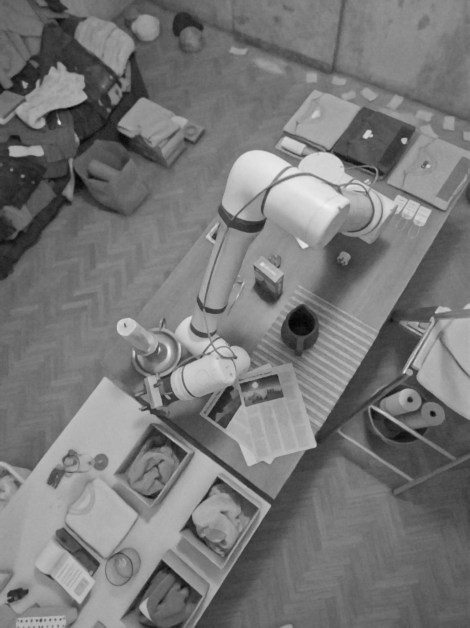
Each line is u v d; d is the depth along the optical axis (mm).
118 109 2582
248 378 1389
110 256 2517
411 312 1649
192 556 1224
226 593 1812
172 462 1258
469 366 1150
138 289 2411
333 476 1926
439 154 1591
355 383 2065
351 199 939
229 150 2691
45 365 2317
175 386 1104
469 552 1747
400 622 1692
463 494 1829
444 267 2219
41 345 2364
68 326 2385
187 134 2722
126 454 1356
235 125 2761
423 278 2212
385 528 1822
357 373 2080
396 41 2388
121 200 2458
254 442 1316
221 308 1102
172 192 2628
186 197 2600
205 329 1152
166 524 1265
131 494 1309
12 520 1326
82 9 2931
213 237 1579
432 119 2577
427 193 1537
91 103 2371
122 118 2531
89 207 2673
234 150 2685
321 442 1959
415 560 1764
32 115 2214
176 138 2573
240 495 1264
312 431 1307
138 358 1449
